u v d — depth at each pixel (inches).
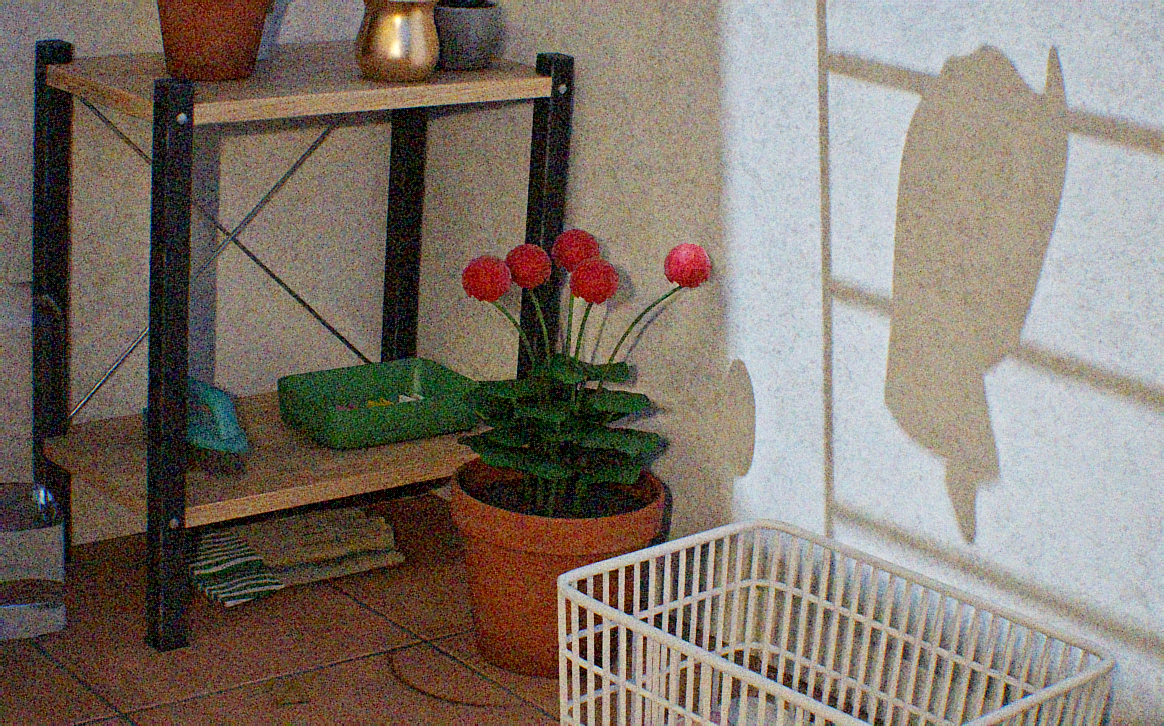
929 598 78.72
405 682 81.95
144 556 91.88
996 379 75.09
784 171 81.64
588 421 82.37
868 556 76.74
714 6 83.32
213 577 88.65
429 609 88.82
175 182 78.27
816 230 80.78
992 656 76.72
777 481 84.02
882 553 80.25
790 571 79.40
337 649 84.47
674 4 84.99
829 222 80.22
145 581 89.34
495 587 82.36
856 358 80.05
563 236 83.10
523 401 83.48
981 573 76.67
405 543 95.50
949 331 76.46
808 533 78.58
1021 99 72.66
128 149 89.31
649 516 82.11
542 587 81.52
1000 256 74.26
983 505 76.23
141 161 89.84
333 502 99.64
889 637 80.48
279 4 92.07
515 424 82.77
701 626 88.40
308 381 93.30
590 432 81.21
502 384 82.40
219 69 82.38
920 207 76.75
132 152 89.46
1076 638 70.72
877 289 78.83
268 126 93.31
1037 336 73.46
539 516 80.33
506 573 81.76
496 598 82.54
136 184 89.97
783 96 81.17
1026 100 72.50
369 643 85.23
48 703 77.90
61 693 78.78
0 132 85.41
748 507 85.44
